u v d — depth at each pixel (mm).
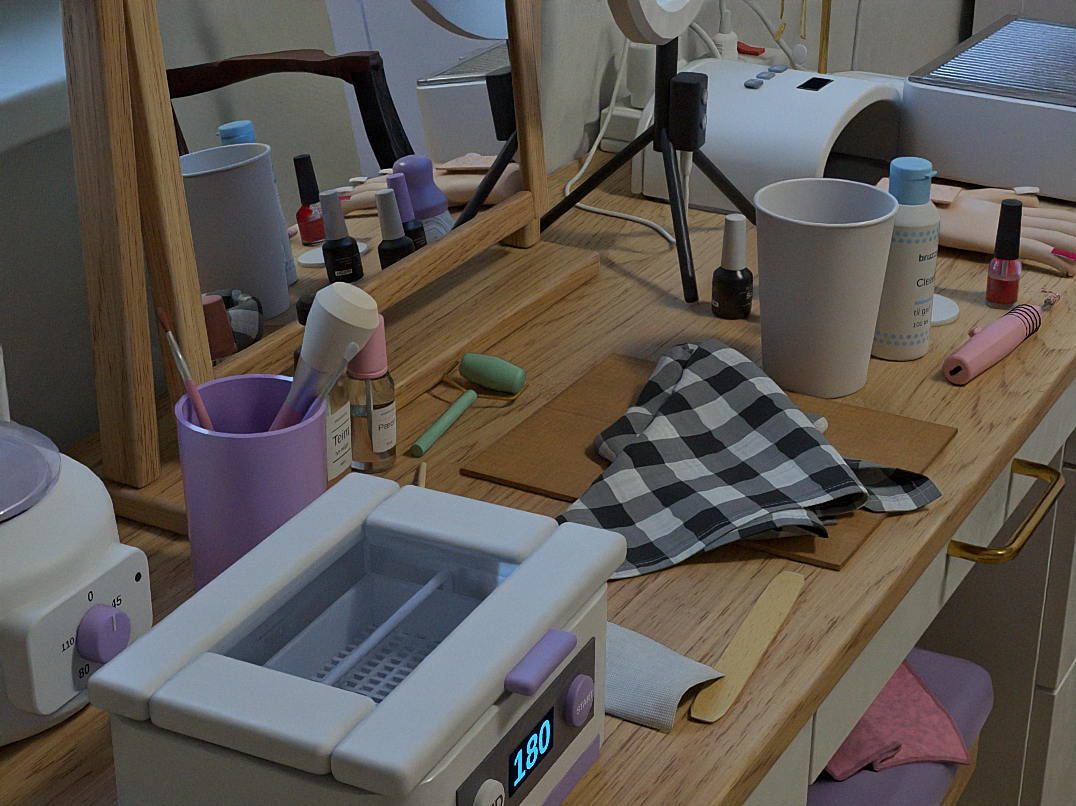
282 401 1036
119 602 933
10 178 1109
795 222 1209
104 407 1097
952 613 1651
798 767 1052
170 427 1181
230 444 971
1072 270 1448
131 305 1066
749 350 1333
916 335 1310
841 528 1102
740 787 905
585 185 1486
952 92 1606
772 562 1076
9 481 978
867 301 1239
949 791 1513
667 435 1164
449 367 1270
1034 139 1585
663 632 1011
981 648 1650
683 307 1400
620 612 1028
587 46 1682
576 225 1550
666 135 1440
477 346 1314
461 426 1226
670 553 1075
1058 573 1593
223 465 977
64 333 1176
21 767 904
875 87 1598
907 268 1289
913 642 1205
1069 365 1321
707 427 1176
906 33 2398
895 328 1307
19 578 886
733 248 1364
